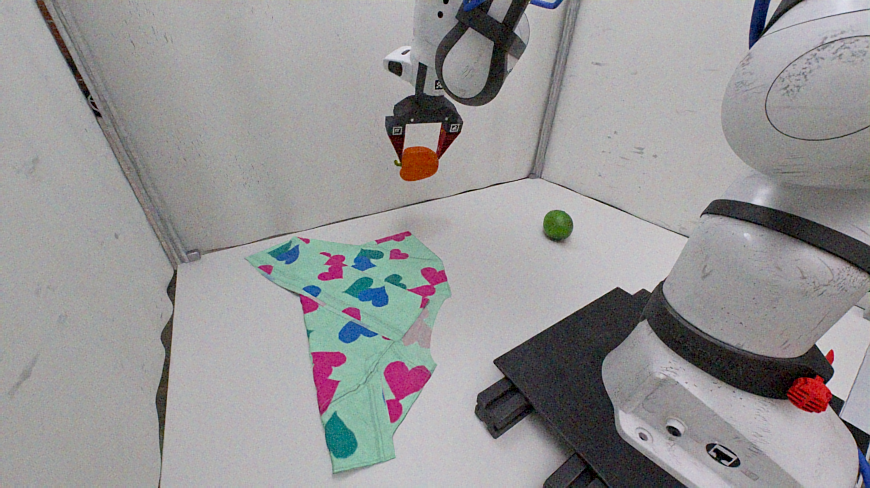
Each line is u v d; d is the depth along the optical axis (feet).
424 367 1.447
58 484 0.687
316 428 1.213
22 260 0.793
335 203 2.557
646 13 2.461
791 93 0.491
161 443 3.295
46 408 0.708
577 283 2.039
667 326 0.974
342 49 2.061
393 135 2.084
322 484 1.060
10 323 0.677
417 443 1.180
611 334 1.477
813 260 0.713
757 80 0.535
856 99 0.440
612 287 2.017
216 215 2.117
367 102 2.298
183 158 1.883
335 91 2.164
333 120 2.247
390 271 2.063
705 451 0.963
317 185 2.402
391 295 1.844
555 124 3.392
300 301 1.770
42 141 1.071
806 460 0.812
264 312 1.721
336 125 2.274
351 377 1.384
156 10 1.545
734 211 0.840
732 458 0.915
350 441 1.147
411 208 2.899
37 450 0.661
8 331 0.666
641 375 1.053
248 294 1.839
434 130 2.740
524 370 1.293
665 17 2.382
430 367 1.449
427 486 1.065
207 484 1.048
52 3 1.327
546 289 1.976
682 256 0.968
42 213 0.934
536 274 2.106
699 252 0.886
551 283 2.029
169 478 1.058
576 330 1.490
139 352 1.257
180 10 1.597
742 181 0.904
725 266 0.816
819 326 0.762
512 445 1.186
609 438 1.075
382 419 1.236
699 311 0.893
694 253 0.906
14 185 0.860
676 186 2.590
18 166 0.891
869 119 0.439
